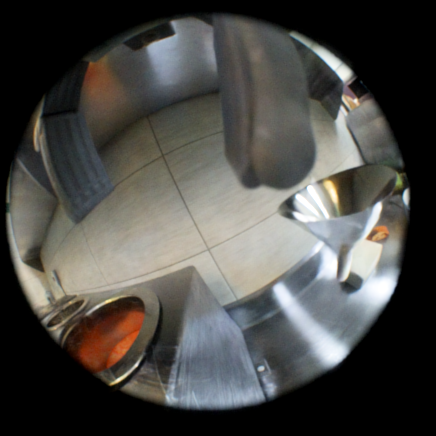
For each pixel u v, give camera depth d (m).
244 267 0.206
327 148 0.220
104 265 0.195
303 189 0.113
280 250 0.209
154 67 0.077
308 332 0.075
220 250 0.205
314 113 0.222
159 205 0.202
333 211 0.080
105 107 0.103
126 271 0.198
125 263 0.198
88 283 0.190
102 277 0.194
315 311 0.110
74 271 0.187
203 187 0.205
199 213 0.204
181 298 0.089
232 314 0.182
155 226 0.201
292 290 0.187
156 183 0.202
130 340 0.079
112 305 0.106
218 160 0.206
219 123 0.206
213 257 0.204
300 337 0.077
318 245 0.199
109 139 0.188
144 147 0.201
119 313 0.106
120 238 0.198
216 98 0.207
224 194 0.206
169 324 0.056
